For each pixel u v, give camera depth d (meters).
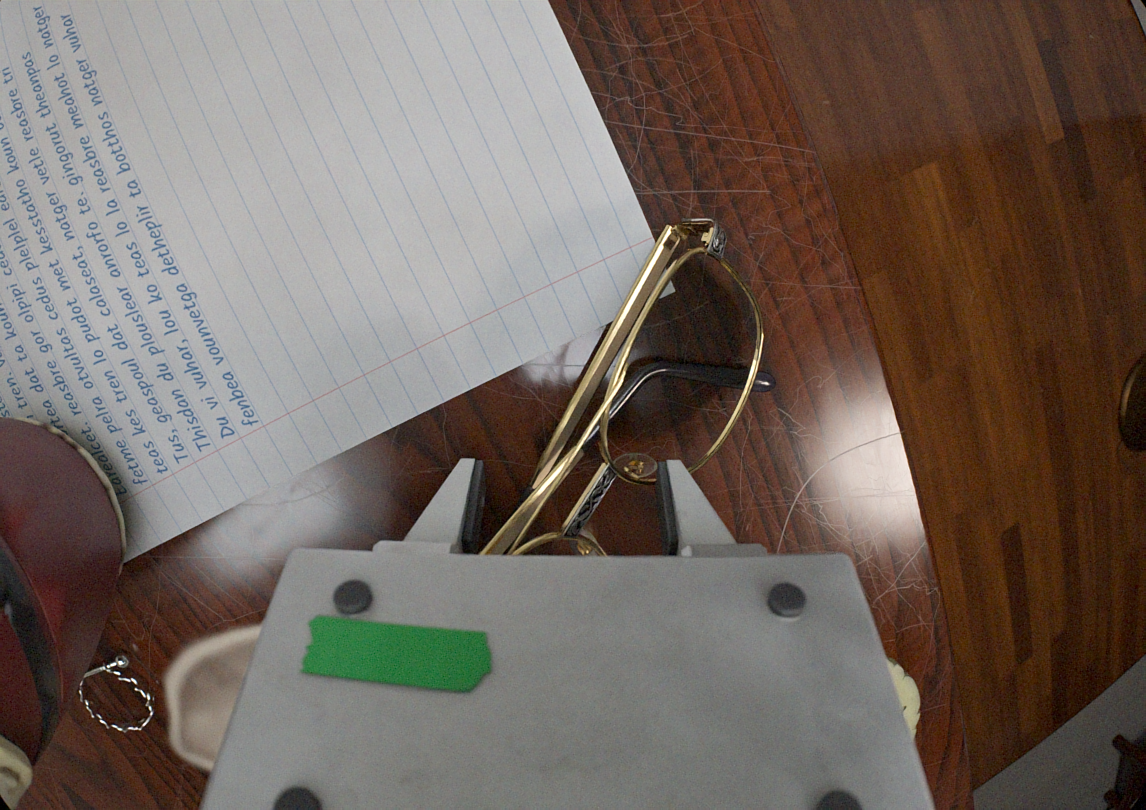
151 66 0.142
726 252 0.178
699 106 0.168
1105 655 1.488
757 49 0.166
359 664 0.090
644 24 0.161
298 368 0.166
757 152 0.173
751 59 0.167
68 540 0.120
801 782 0.076
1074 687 1.489
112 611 0.172
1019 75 1.071
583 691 0.088
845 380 0.192
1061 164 1.127
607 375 0.180
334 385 0.169
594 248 0.172
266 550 0.176
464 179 0.162
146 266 0.154
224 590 0.176
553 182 0.166
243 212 0.155
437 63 0.155
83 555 0.125
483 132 0.161
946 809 0.252
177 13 0.140
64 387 0.156
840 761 0.078
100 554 0.135
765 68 0.168
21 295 0.148
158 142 0.147
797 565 0.105
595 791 0.076
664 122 0.167
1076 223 1.162
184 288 0.157
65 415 0.158
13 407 0.154
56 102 0.139
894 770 0.076
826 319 0.187
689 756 0.080
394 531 0.180
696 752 0.080
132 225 0.151
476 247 0.167
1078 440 1.282
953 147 1.082
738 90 0.168
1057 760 1.564
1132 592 1.450
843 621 0.096
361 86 0.153
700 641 0.094
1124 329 1.244
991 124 1.084
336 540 0.178
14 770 0.086
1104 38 1.083
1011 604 1.353
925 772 0.241
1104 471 1.321
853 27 1.006
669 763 0.079
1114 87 1.111
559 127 0.163
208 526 0.171
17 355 0.152
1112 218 1.176
